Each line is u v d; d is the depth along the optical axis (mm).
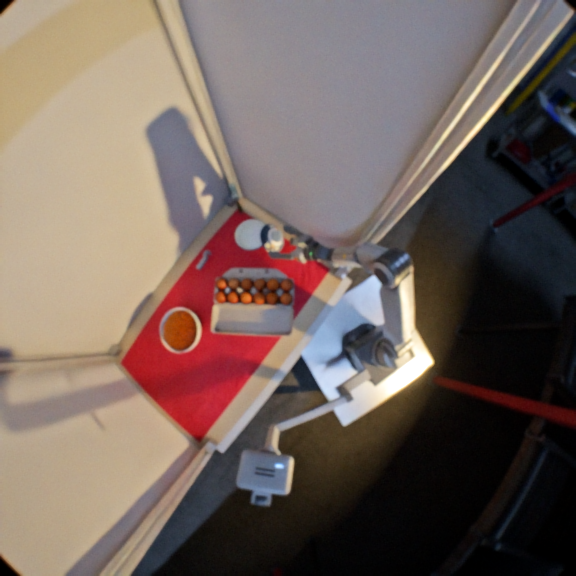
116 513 255
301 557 1056
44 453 244
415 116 218
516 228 1724
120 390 602
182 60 289
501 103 2385
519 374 1370
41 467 218
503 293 1555
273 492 253
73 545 151
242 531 1125
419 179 275
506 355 1420
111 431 434
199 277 779
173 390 682
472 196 1802
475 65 123
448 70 145
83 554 150
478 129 2107
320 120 324
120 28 184
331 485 1233
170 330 664
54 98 183
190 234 776
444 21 107
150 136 389
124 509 275
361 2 129
